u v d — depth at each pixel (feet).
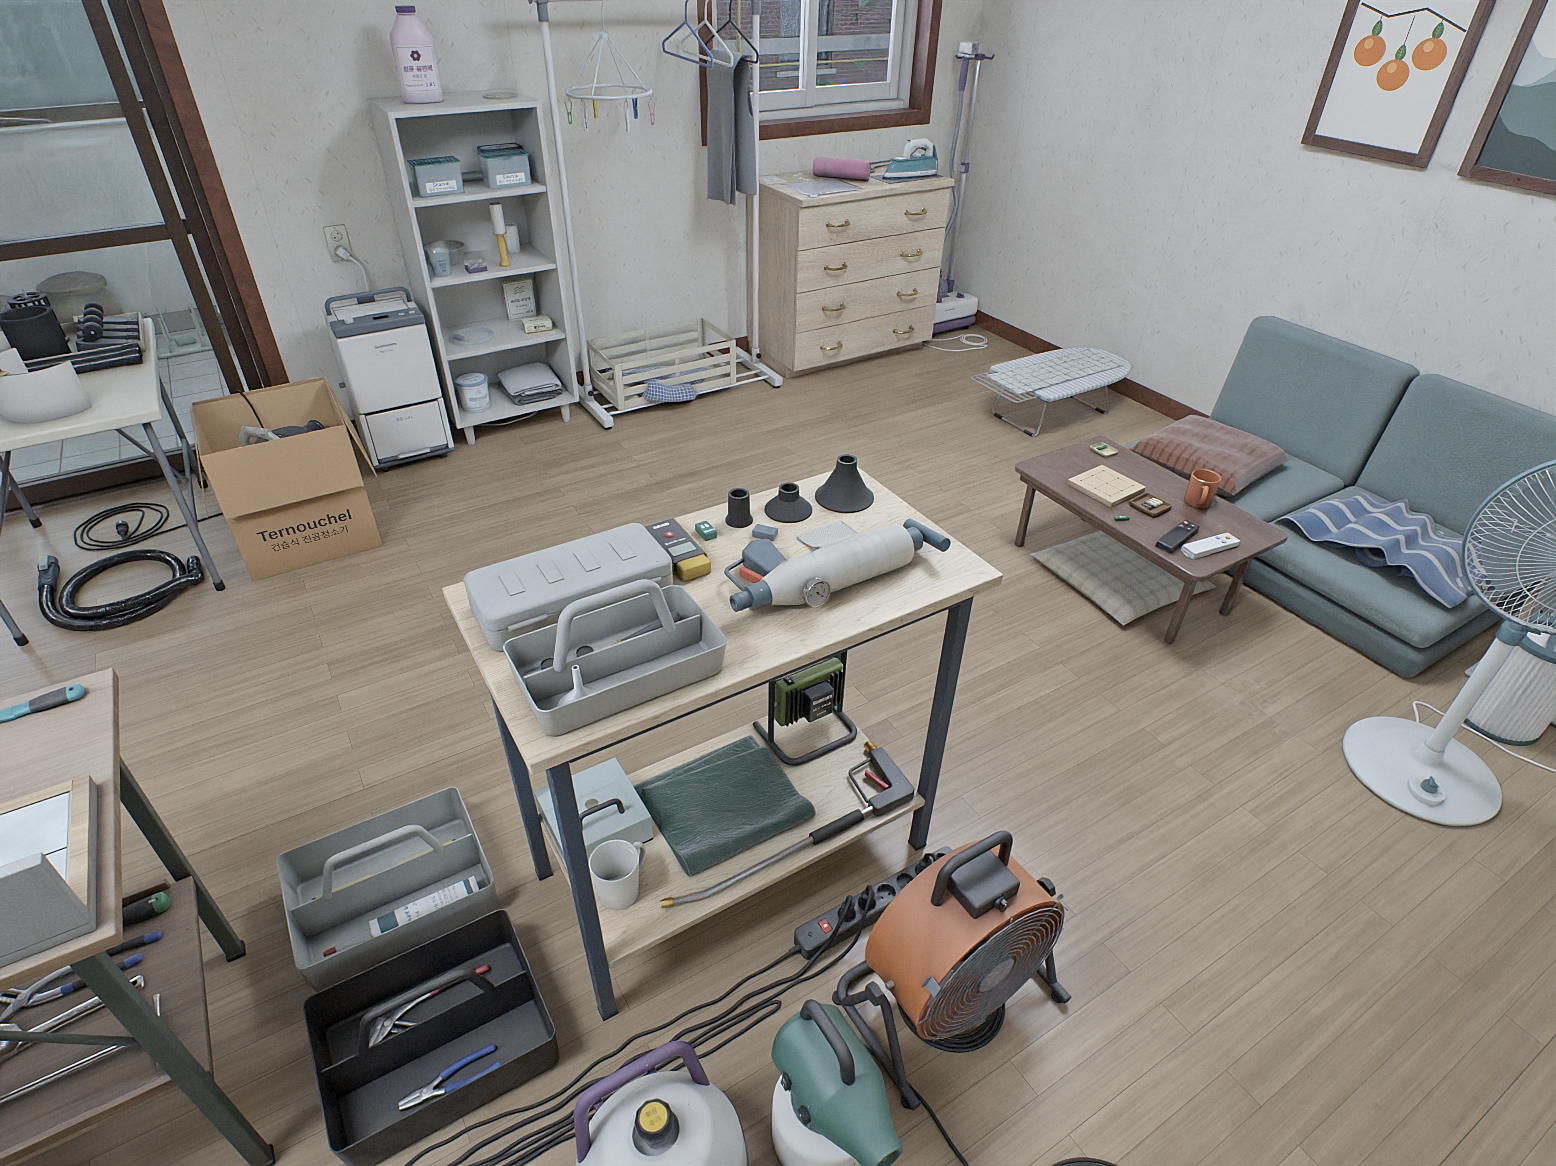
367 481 10.675
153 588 8.537
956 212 13.469
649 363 11.830
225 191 9.428
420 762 7.128
